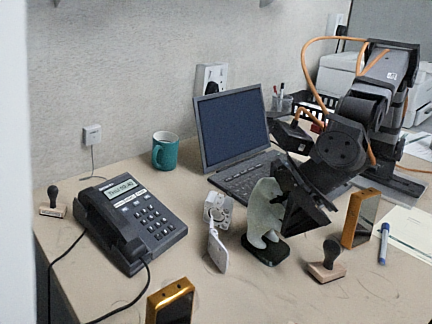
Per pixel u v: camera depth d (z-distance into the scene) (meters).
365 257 0.602
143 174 0.874
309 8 1.456
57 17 0.754
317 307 0.501
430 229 0.677
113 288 0.526
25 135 0.113
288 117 1.311
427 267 0.576
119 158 0.956
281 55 1.392
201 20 1.045
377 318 0.482
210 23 1.074
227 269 0.569
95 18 0.814
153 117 1.005
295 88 1.532
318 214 0.519
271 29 1.303
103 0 0.817
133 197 0.706
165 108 1.028
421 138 1.136
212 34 1.091
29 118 0.763
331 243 0.546
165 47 0.975
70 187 0.806
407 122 1.250
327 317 0.485
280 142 0.552
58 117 0.808
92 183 0.826
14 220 0.117
